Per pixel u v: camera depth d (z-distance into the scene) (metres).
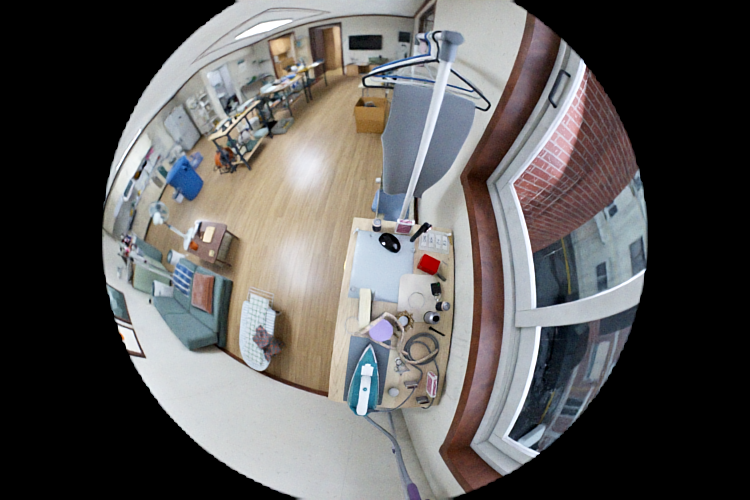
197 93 1.428
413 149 0.543
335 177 1.858
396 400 0.449
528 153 0.345
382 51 2.894
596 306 0.090
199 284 1.034
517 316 0.354
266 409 0.513
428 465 0.179
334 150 2.053
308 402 0.783
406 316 0.570
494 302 0.419
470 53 0.366
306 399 0.818
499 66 0.241
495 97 0.334
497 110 0.339
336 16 1.541
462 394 0.334
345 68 3.511
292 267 1.448
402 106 0.410
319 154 2.025
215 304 1.069
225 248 1.435
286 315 1.274
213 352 0.839
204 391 0.304
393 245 0.662
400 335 0.562
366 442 0.438
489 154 0.480
